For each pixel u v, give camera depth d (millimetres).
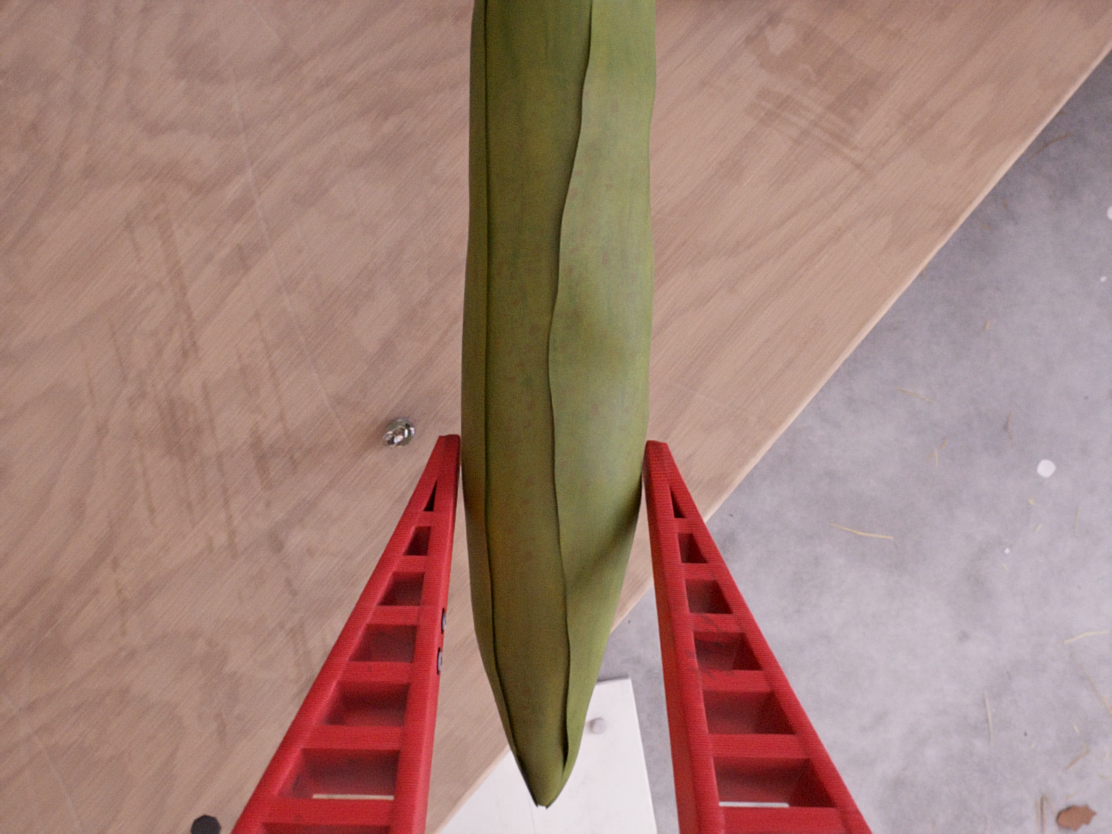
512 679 161
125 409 231
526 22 148
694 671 131
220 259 232
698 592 147
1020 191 1170
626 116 152
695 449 245
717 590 145
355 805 113
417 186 236
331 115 233
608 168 151
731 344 245
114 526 232
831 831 113
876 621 1176
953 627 1186
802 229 246
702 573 146
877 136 247
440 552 147
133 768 235
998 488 1184
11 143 226
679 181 242
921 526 1177
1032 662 1199
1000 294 1173
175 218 230
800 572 1164
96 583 232
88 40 227
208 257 232
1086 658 1205
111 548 232
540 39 147
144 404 232
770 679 130
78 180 228
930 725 1189
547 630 158
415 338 237
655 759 1156
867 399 1163
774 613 1163
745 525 1155
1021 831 1207
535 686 160
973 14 248
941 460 1175
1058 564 1196
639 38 153
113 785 235
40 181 227
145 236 230
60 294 229
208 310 232
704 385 245
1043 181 1173
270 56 231
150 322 231
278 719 238
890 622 1178
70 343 229
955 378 1173
